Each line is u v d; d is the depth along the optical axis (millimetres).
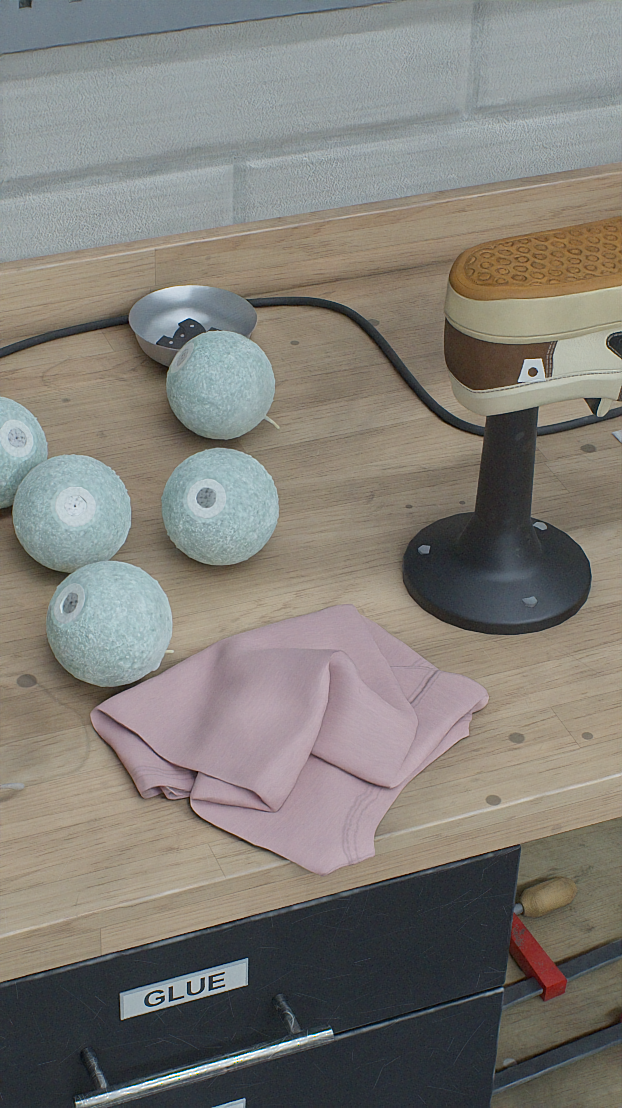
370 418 1710
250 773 1349
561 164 1925
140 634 1403
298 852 1322
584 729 1428
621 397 1460
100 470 1512
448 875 1435
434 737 1403
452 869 1433
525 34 1836
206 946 1386
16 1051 1375
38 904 1290
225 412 1634
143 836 1338
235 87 1762
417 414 1716
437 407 1713
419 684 1440
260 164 1811
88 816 1350
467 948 1485
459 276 1401
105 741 1405
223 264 1822
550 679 1467
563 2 1832
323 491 1630
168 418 1701
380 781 1369
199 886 1308
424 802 1369
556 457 1675
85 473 1502
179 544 1528
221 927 1382
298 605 1522
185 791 1367
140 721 1399
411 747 1398
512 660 1482
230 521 1504
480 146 1883
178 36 1718
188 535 1514
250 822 1343
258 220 1831
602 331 1417
